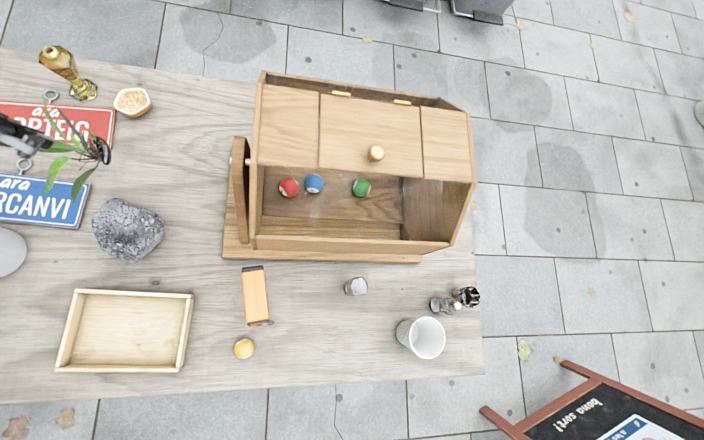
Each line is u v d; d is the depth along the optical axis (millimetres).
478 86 2018
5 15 1465
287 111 439
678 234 2117
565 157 2047
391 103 481
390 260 792
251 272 592
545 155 2012
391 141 465
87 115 720
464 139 496
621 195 2082
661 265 2020
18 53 725
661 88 2432
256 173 420
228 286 712
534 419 1397
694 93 2511
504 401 1581
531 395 1621
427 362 775
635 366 1802
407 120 480
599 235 1962
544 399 1632
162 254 697
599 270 1901
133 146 735
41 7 1511
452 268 848
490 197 1844
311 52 1794
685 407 1815
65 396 603
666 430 1199
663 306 1948
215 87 814
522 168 1946
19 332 610
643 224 2067
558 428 1329
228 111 807
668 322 1928
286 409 1356
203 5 1708
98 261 666
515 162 1945
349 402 1418
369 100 473
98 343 630
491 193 1852
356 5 1945
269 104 435
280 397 1361
